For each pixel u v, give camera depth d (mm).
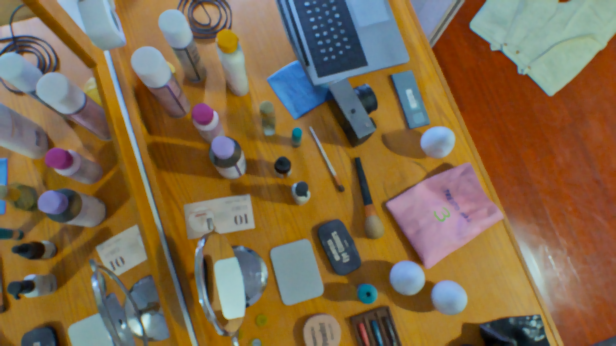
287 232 799
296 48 696
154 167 758
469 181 802
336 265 781
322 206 814
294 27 841
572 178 1678
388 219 820
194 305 707
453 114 876
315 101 856
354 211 817
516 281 816
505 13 1795
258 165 820
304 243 793
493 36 1765
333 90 786
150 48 643
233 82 779
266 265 783
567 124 1725
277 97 852
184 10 874
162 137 816
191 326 701
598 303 1584
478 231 809
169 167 805
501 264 820
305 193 714
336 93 785
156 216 722
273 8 891
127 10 863
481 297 804
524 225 1622
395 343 760
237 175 778
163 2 873
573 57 1780
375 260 802
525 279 818
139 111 795
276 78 859
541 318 802
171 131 820
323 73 858
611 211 1663
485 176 854
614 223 1654
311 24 878
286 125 841
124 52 844
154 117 822
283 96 852
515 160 1674
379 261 802
